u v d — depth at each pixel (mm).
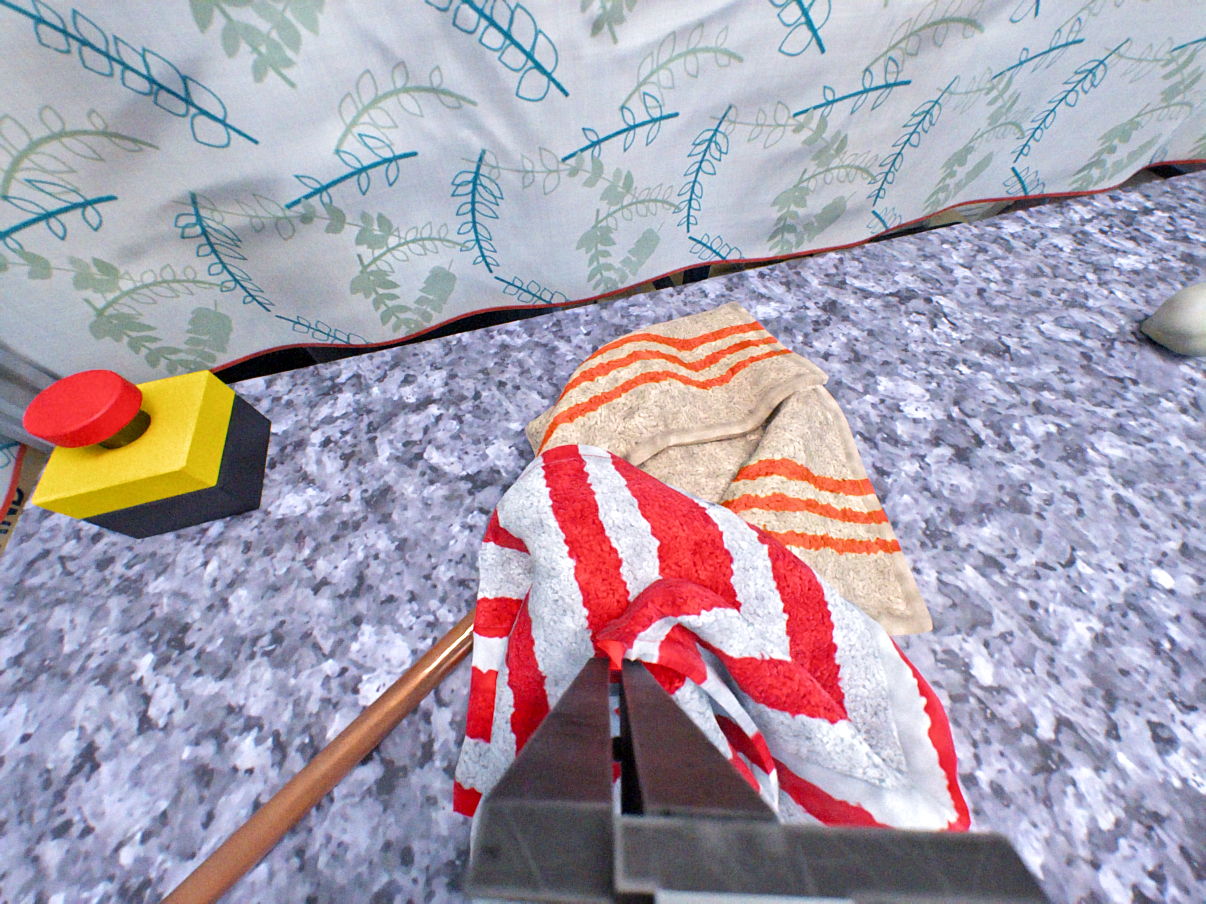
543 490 182
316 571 230
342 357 712
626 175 266
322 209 232
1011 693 192
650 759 73
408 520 244
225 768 185
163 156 205
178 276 255
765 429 258
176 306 266
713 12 216
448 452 267
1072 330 308
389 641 210
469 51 200
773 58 242
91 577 231
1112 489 243
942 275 343
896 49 247
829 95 260
